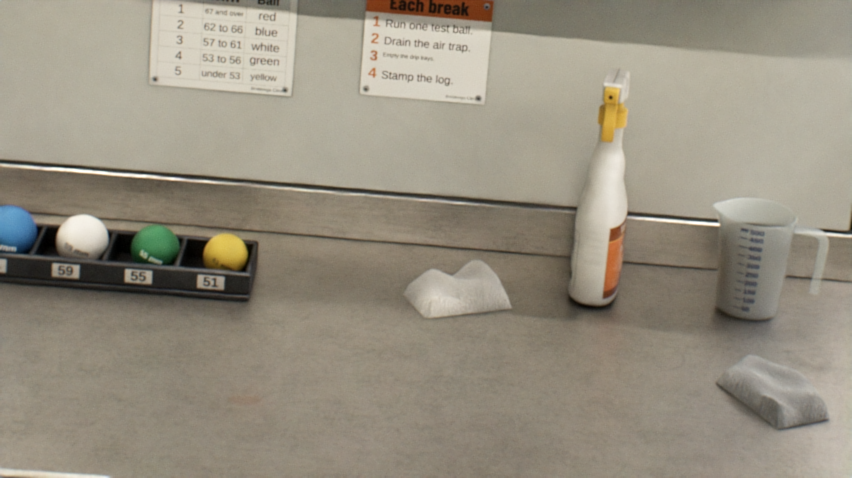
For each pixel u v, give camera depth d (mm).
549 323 2446
